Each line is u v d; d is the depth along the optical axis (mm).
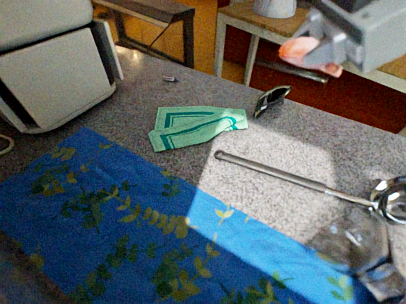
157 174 372
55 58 374
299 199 344
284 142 433
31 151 403
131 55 694
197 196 344
